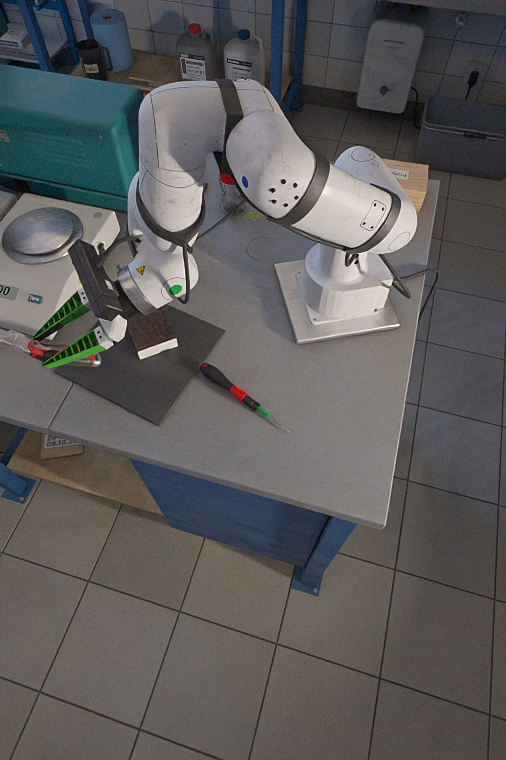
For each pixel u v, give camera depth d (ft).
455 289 6.796
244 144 1.649
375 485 2.386
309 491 2.372
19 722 4.281
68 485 4.781
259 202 1.702
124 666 4.495
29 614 4.719
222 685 4.418
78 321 2.904
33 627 4.661
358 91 8.000
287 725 4.265
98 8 8.762
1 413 2.593
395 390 2.658
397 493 5.319
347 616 4.703
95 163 3.054
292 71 8.715
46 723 4.277
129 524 5.156
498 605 4.748
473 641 4.592
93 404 2.619
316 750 4.175
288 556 4.169
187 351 2.773
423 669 4.477
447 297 6.723
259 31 8.321
